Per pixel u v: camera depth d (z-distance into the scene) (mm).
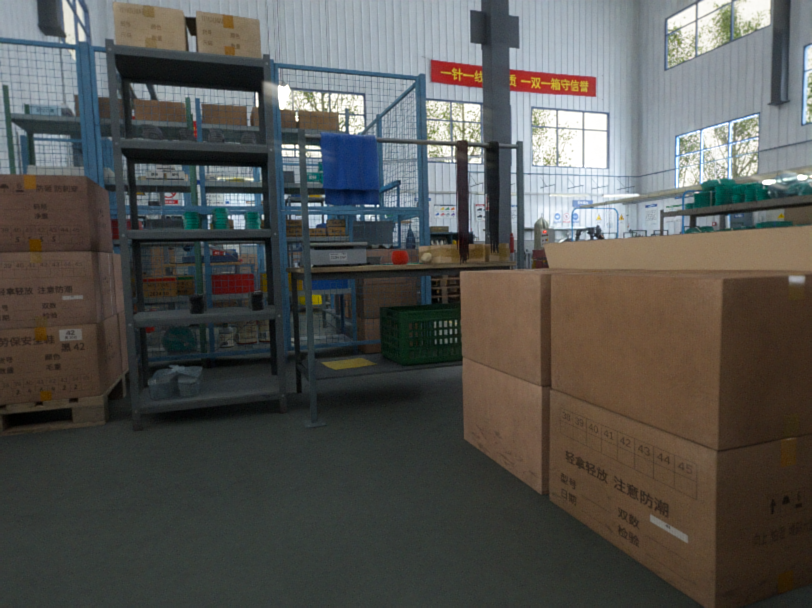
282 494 1792
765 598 1180
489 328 1998
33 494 1850
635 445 1321
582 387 1513
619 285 1348
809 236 1289
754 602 1170
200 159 2905
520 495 1733
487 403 2054
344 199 2582
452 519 1586
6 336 2503
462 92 13605
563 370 1594
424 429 2433
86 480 1959
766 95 11924
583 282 1481
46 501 1791
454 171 13697
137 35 2449
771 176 7041
